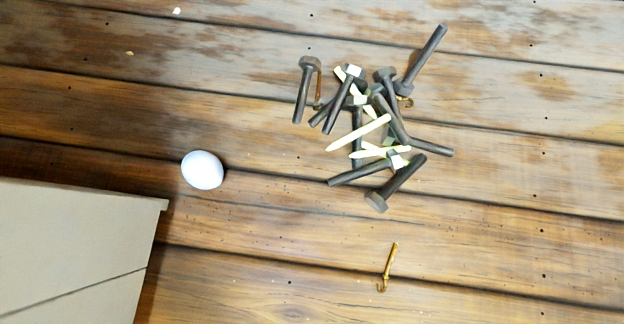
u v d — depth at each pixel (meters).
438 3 0.601
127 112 0.541
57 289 0.262
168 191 0.507
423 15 0.594
